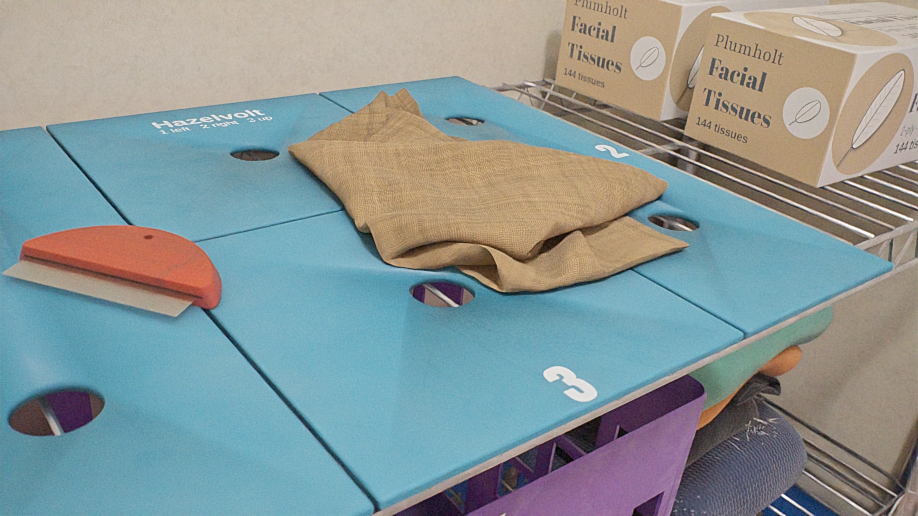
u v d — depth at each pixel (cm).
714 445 74.1
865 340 87.8
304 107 60.9
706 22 66.4
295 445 28.3
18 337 32.4
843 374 90.7
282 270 39.0
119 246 37.4
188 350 32.6
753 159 60.7
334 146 49.1
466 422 30.1
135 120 55.4
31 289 35.6
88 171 47.3
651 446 44.8
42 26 51.9
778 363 75.1
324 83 66.1
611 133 91.1
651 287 40.6
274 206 45.2
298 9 62.0
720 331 37.4
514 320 36.8
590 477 42.1
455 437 29.4
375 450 28.4
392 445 28.7
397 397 31.1
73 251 36.7
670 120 96.7
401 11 67.7
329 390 31.1
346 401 30.6
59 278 36.6
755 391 75.3
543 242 42.2
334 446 28.4
